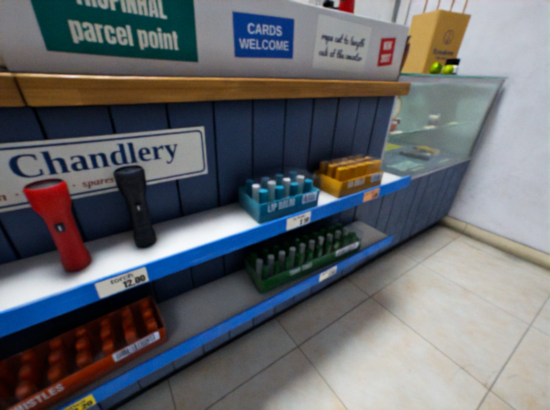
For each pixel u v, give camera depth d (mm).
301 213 556
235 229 522
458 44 1264
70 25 349
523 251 1425
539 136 1278
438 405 780
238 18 464
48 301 335
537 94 1251
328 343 950
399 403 781
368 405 773
